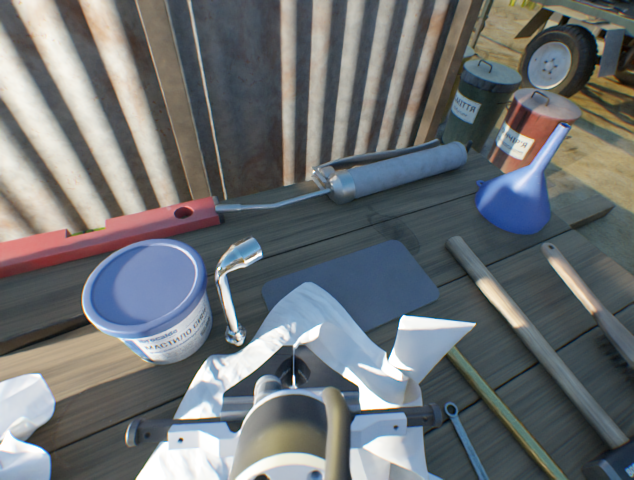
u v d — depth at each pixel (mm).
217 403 336
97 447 338
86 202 931
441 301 499
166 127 893
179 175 1009
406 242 573
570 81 2782
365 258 536
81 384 375
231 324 383
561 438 385
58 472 322
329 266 518
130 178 932
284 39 865
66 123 776
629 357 427
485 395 397
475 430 382
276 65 912
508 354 451
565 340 473
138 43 734
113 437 345
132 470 328
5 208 839
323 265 519
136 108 818
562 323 492
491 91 2006
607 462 341
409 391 309
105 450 337
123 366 393
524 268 559
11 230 886
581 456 375
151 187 999
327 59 950
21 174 803
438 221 617
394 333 456
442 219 622
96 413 358
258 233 555
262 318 452
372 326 456
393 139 1329
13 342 382
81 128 804
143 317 324
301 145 1144
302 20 854
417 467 263
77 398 366
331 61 967
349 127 1169
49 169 834
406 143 1357
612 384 436
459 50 1051
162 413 364
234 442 173
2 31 620
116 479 322
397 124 1281
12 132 740
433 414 198
